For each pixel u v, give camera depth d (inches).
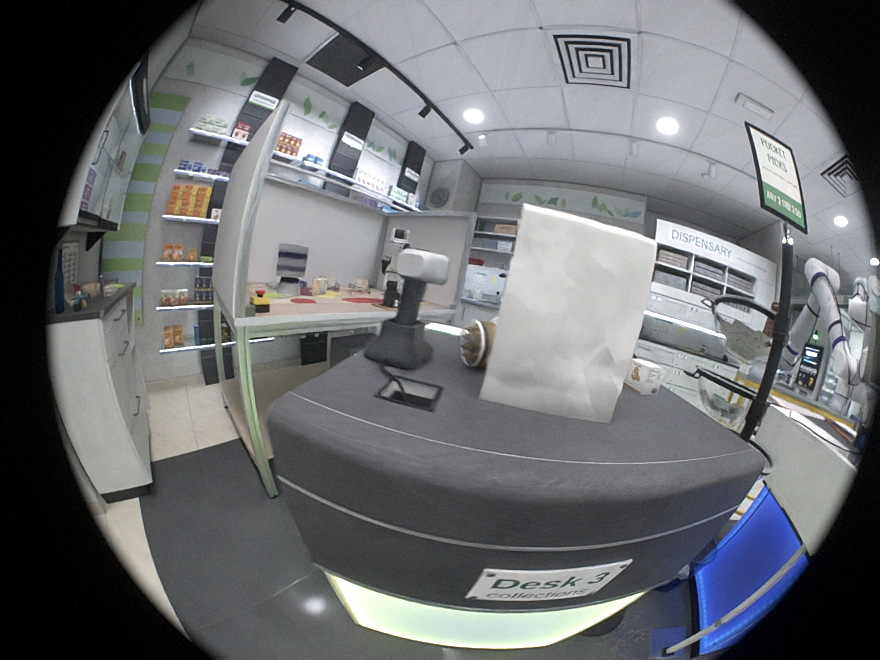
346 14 23.38
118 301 12.45
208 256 45.24
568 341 10.62
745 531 11.51
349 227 75.43
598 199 111.52
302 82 47.54
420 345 15.13
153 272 30.12
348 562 8.07
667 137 50.98
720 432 9.60
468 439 8.31
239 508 23.68
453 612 9.18
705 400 20.66
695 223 98.52
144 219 22.35
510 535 6.61
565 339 10.63
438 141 102.53
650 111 43.80
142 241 23.82
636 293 9.91
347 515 7.13
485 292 143.71
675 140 50.00
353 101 68.43
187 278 41.72
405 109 76.20
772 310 13.34
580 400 10.92
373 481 6.60
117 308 12.30
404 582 7.96
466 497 6.39
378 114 79.72
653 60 24.40
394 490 6.58
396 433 7.78
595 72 38.09
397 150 100.86
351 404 8.77
